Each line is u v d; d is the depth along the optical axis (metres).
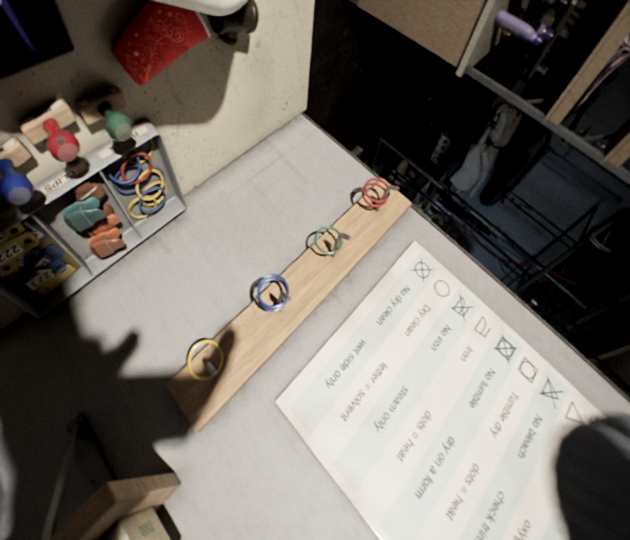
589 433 0.050
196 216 0.633
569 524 0.054
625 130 1.298
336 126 2.894
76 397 0.473
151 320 0.533
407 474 0.442
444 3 1.515
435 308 0.560
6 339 0.506
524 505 0.427
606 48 1.148
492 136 3.526
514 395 0.496
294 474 0.441
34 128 0.361
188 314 0.541
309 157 0.718
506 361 0.521
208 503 0.421
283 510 0.421
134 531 0.300
